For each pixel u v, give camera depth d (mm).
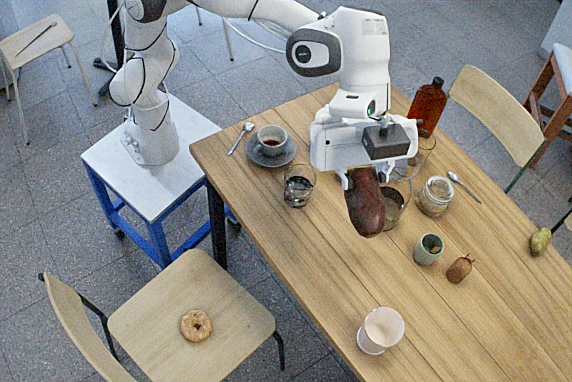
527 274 1053
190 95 2350
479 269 1050
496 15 3421
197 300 1229
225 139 1211
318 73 718
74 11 2806
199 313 1175
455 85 1534
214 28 2748
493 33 3197
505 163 2318
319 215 1098
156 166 1372
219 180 1128
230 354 1147
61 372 1424
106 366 794
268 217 1079
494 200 1189
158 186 1329
